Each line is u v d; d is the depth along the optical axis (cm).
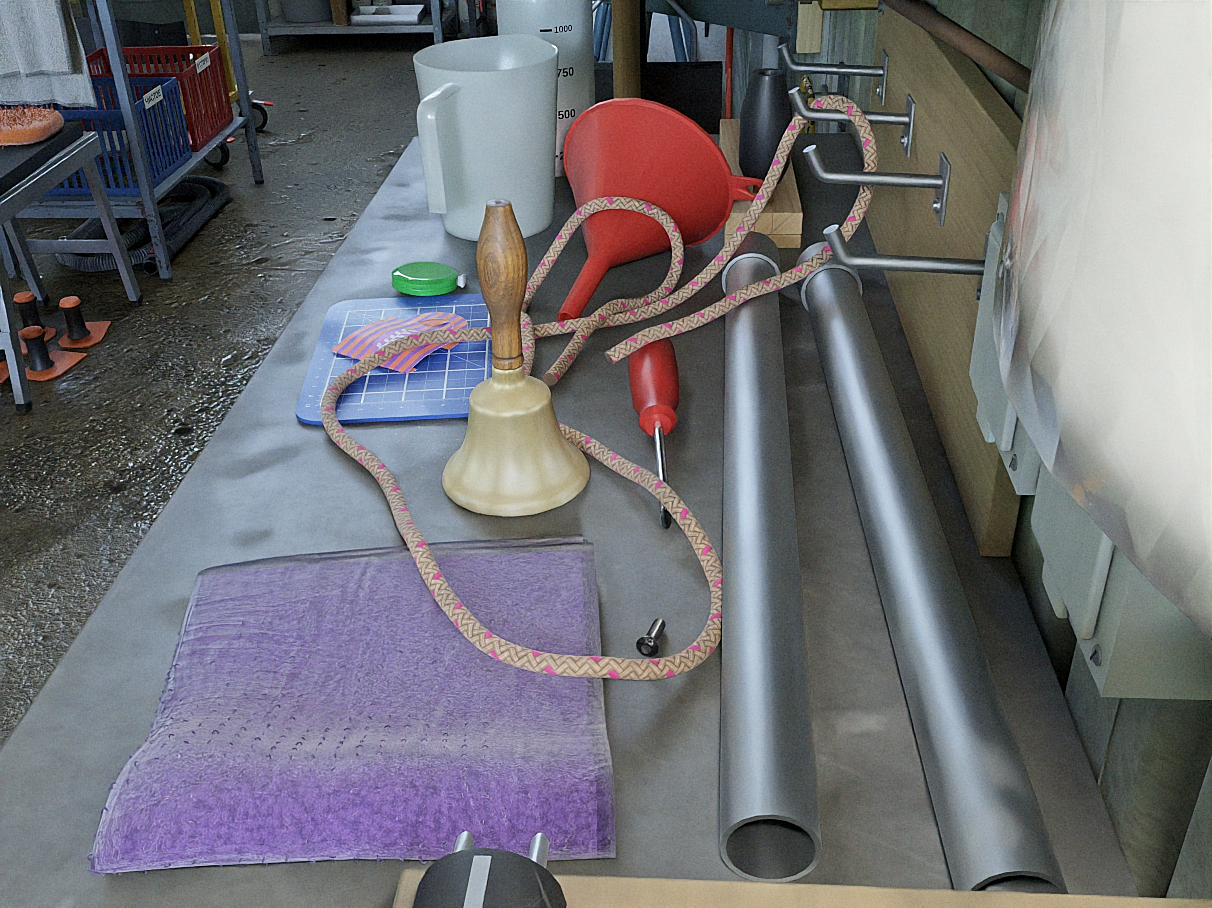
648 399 70.7
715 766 48.3
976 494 60.5
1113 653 31.9
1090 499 15.9
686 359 79.2
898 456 61.2
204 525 64.2
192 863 43.0
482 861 27.4
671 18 284.4
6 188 239.6
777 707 46.1
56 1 269.0
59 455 238.0
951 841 41.9
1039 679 52.1
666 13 169.6
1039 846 40.4
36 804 47.7
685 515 60.6
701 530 60.0
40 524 217.2
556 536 60.7
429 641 53.7
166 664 54.6
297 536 63.0
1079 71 16.0
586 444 68.7
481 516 64.1
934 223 71.6
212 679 52.0
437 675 51.8
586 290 84.4
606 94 154.2
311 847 43.2
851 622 55.8
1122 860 43.8
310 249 329.0
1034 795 43.3
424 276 88.6
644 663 51.2
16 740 50.7
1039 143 18.1
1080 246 15.8
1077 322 15.9
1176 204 13.6
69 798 47.9
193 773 44.5
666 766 48.4
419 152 119.7
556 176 111.9
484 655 52.7
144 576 60.4
